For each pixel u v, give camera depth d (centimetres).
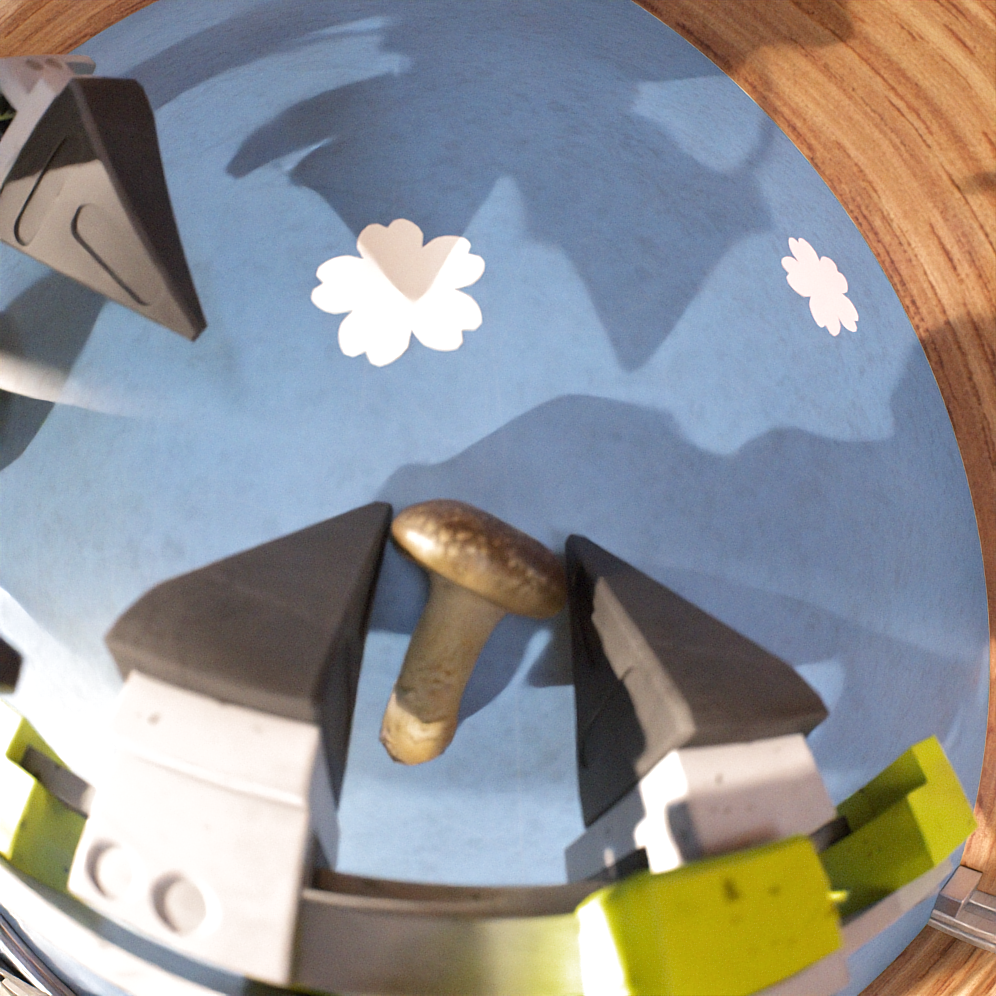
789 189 15.1
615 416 11.7
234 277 10.4
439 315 11.1
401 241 11.2
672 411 12.0
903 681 12.8
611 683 6.4
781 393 12.9
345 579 6.0
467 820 9.6
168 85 10.6
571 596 9.1
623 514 11.3
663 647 5.9
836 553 12.6
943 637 13.7
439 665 8.1
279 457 10.1
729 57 15.4
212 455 9.7
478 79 12.9
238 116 11.0
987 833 11.8
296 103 11.4
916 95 7.7
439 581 8.3
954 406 15.0
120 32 10.4
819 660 12.0
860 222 15.7
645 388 11.9
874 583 12.9
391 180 11.5
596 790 5.9
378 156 11.6
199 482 9.6
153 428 9.5
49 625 8.1
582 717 7.2
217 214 10.5
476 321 11.3
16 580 7.9
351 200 11.2
